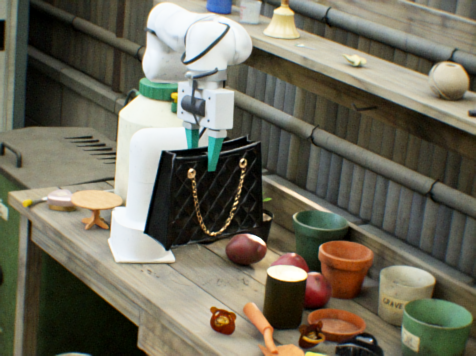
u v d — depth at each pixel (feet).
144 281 8.524
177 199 7.726
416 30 8.312
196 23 7.652
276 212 9.855
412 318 7.606
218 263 8.966
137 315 8.628
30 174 10.693
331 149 10.281
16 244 10.860
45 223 9.462
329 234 8.855
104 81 13.568
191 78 7.648
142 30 12.771
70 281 10.859
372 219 10.011
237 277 8.752
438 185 9.286
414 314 7.905
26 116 15.087
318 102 10.435
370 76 8.187
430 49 9.178
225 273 8.801
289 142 10.866
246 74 11.297
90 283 9.177
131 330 11.426
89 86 13.539
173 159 7.604
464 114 7.457
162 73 8.315
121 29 13.060
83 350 11.194
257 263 9.034
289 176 10.877
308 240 8.915
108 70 13.423
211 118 7.605
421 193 9.459
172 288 8.456
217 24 7.630
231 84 11.486
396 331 8.137
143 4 12.692
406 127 8.451
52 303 10.831
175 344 8.201
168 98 9.288
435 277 8.399
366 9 8.713
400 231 9.736
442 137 8.170
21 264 10.099
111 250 9.004
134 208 8.794
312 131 10.451
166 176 7.748
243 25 9.421
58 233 9.291
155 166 8.697
